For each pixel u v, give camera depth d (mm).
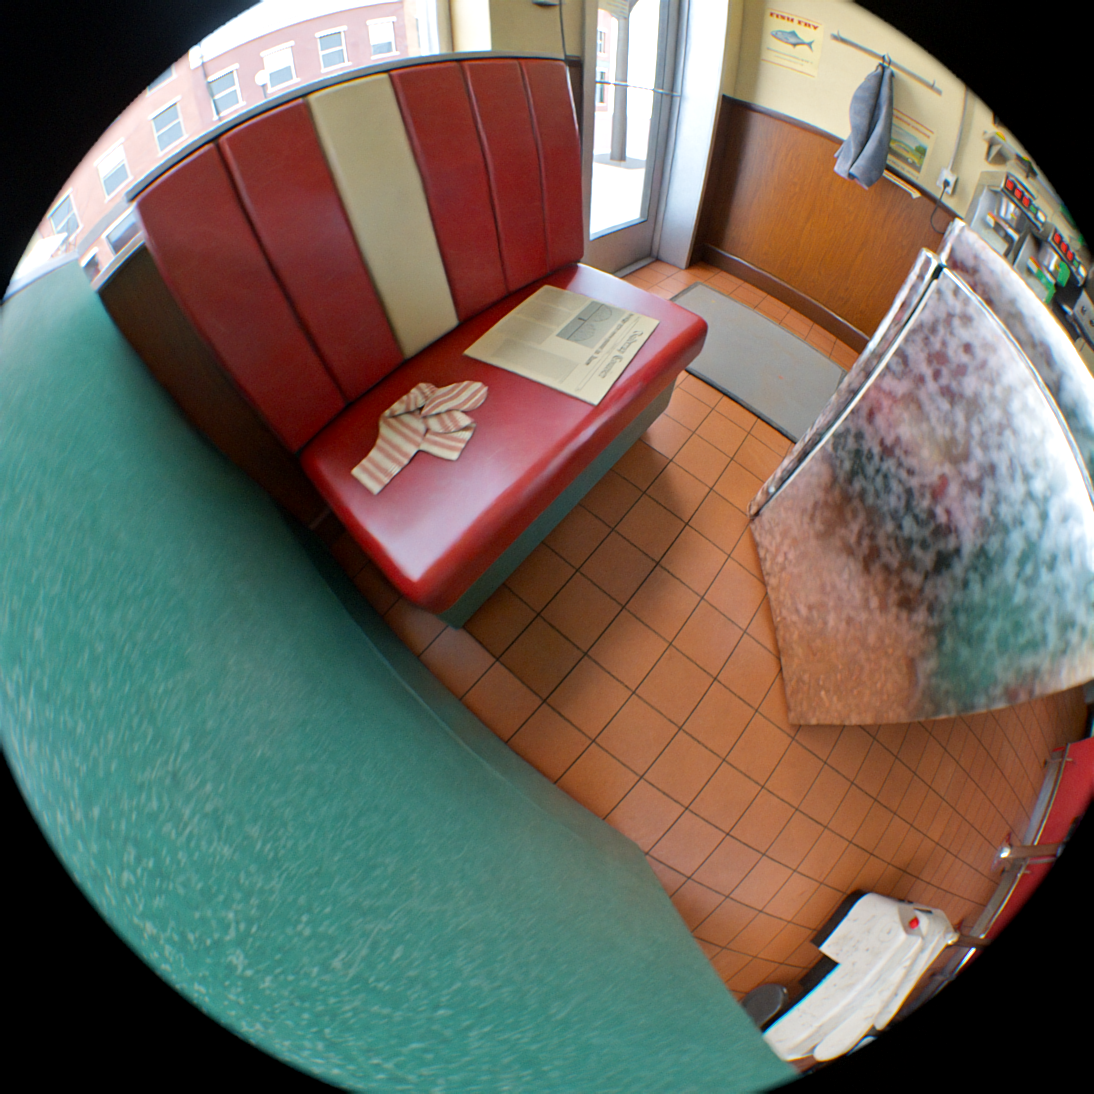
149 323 275
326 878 102
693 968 165
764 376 1291
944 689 310
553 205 637
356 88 206
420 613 924
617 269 1602
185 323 342
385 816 198
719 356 1329
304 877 92
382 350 592
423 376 651
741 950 468
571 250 777
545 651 886
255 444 625
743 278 1649
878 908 320
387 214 416
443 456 566
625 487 1077
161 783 63
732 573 963
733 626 902
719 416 1199
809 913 491
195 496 302
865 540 530
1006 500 220
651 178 1234
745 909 546
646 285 1569
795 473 766
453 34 258
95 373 137
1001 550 231
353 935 77
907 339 352
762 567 922
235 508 419
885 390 432
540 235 678
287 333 425
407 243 483
